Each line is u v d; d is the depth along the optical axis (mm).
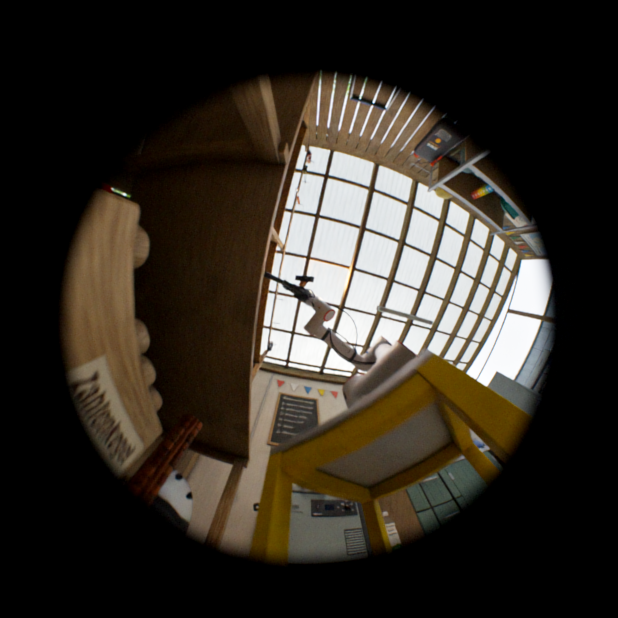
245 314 342
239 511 598
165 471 159
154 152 188
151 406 137
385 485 252
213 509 558
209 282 321
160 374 400
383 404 163
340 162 1507
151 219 270
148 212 263
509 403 61
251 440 1184
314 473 215
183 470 657
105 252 66
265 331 2473
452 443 224
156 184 243
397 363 317
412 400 138
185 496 193
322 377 2461
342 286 2173
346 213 1772
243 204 275
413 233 1796
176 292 326
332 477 233
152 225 274
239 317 344
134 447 102
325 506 496
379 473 247
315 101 722
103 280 70
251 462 977
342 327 2383
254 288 326
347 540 343
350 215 1792
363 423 161
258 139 179
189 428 255
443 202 1531
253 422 1394
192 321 347
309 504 502
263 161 239
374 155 1234
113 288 80
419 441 214
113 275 77
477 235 1687
